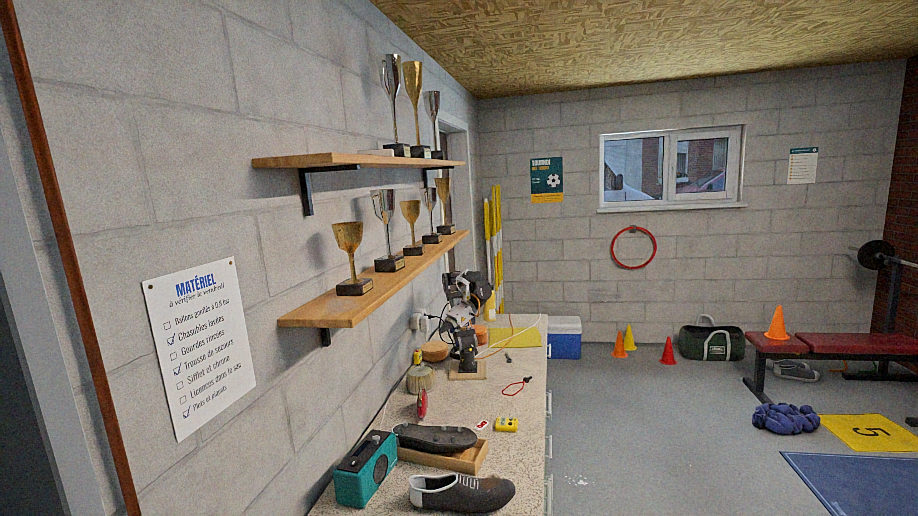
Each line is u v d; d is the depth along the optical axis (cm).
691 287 398.8
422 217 222.7
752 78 354.7
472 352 180.2
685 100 367.4
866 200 357.4
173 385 75.0
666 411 301.6
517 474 119.9
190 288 79.0
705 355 369.1
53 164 56.1
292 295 110.4
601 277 412.8
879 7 207.3
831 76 344.0
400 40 195.1
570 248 412.6
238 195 92.1
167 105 75.4
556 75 315.2
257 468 96.2
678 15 200.6
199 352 80.7
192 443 79.1
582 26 207.7
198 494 80.2
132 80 69.2
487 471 121.9
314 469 118.7
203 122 83.2
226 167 88.8
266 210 101.0
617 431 282.6
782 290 384.4
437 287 248.7
